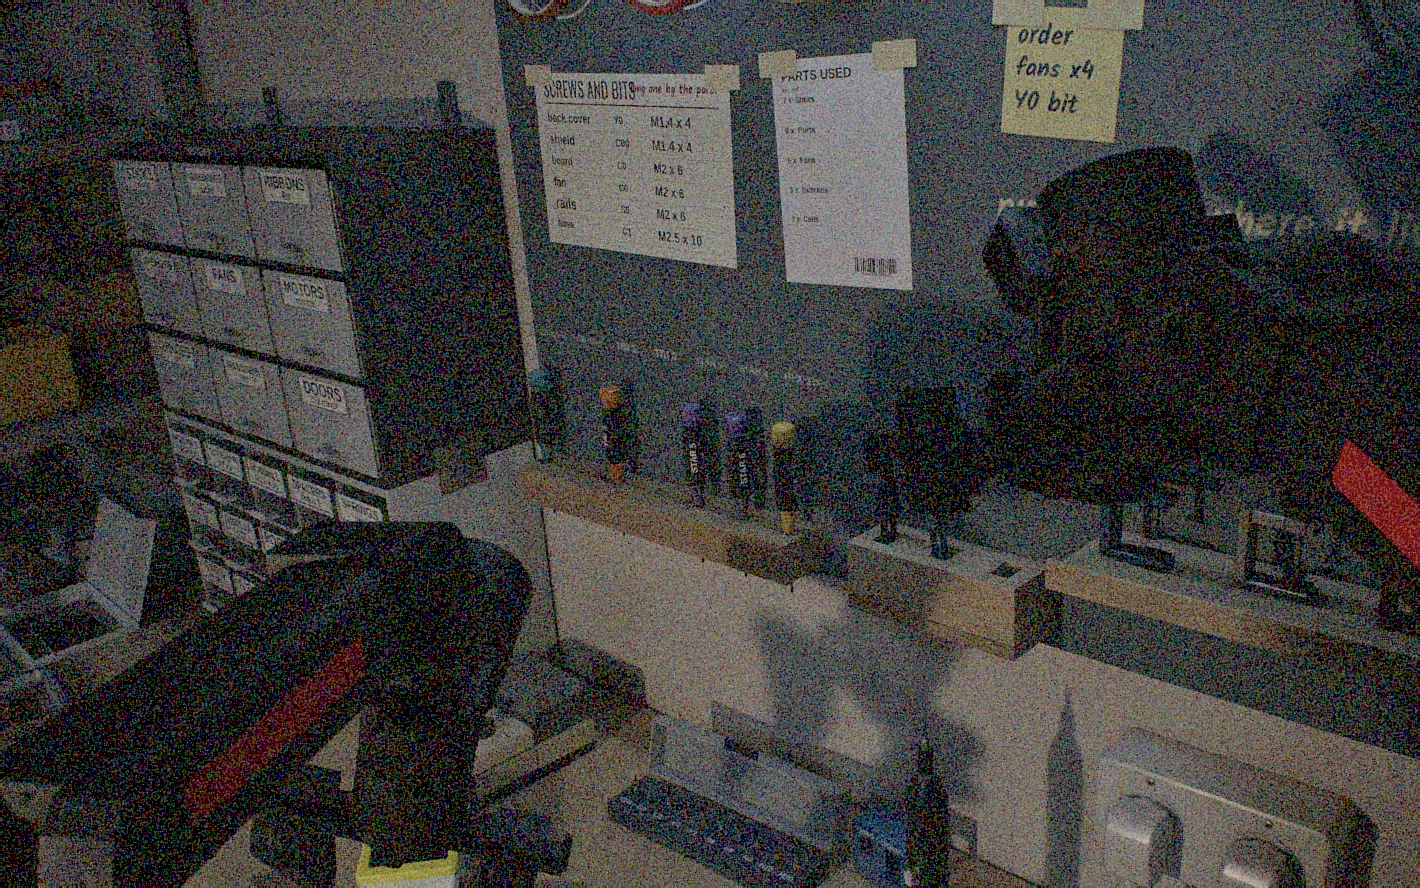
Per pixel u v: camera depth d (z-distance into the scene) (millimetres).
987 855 925
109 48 1568
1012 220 564
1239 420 398
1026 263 547
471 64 1071
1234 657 719
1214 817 731
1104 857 763
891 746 961
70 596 1604
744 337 916
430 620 530
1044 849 885
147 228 1241
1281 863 693
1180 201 474
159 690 391
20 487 2085
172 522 1805
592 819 1005
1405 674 573
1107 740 820
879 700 955
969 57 724
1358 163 596
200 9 1373
